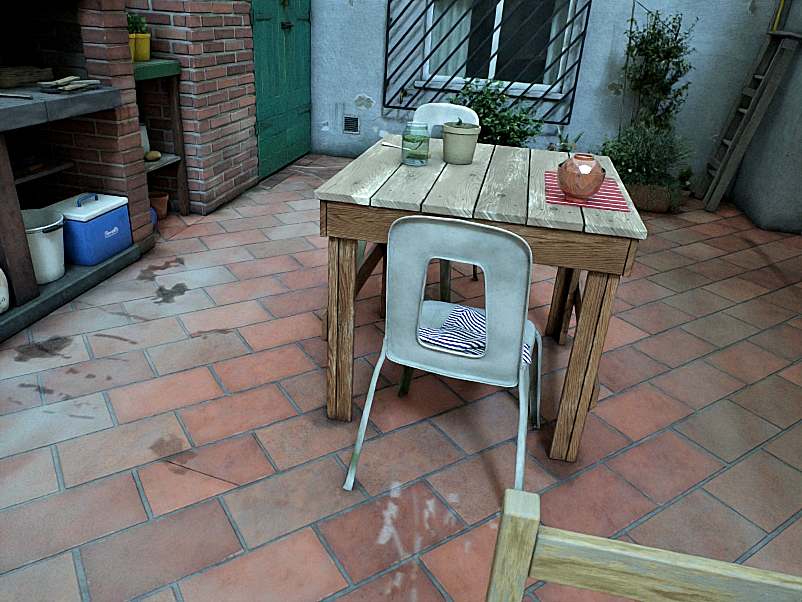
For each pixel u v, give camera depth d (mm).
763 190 4398
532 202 1710
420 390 2228
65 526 1566
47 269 2623
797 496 1845
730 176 4530
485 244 1314
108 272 2908
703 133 4879
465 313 1817
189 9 3319
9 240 2341
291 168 5036
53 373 2177
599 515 1721
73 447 1835
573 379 1792
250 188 4435
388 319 1554
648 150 4431
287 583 1455
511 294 1379
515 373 1531
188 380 2192
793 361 2611
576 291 2496
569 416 1848
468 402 2184
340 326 1877
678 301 3104
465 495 1759
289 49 4759
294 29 4799
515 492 578
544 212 1629
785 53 4133
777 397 2342
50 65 2804
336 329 1886
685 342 2704
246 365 2306
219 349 2397
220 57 3725
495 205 1658
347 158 5514
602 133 5032
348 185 1746
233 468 1797
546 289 3133
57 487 1685
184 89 3515
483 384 2292
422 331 1732
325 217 1710
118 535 1551
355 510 1680
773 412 2247
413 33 4998
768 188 4317
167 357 2320
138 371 2223
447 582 1486
